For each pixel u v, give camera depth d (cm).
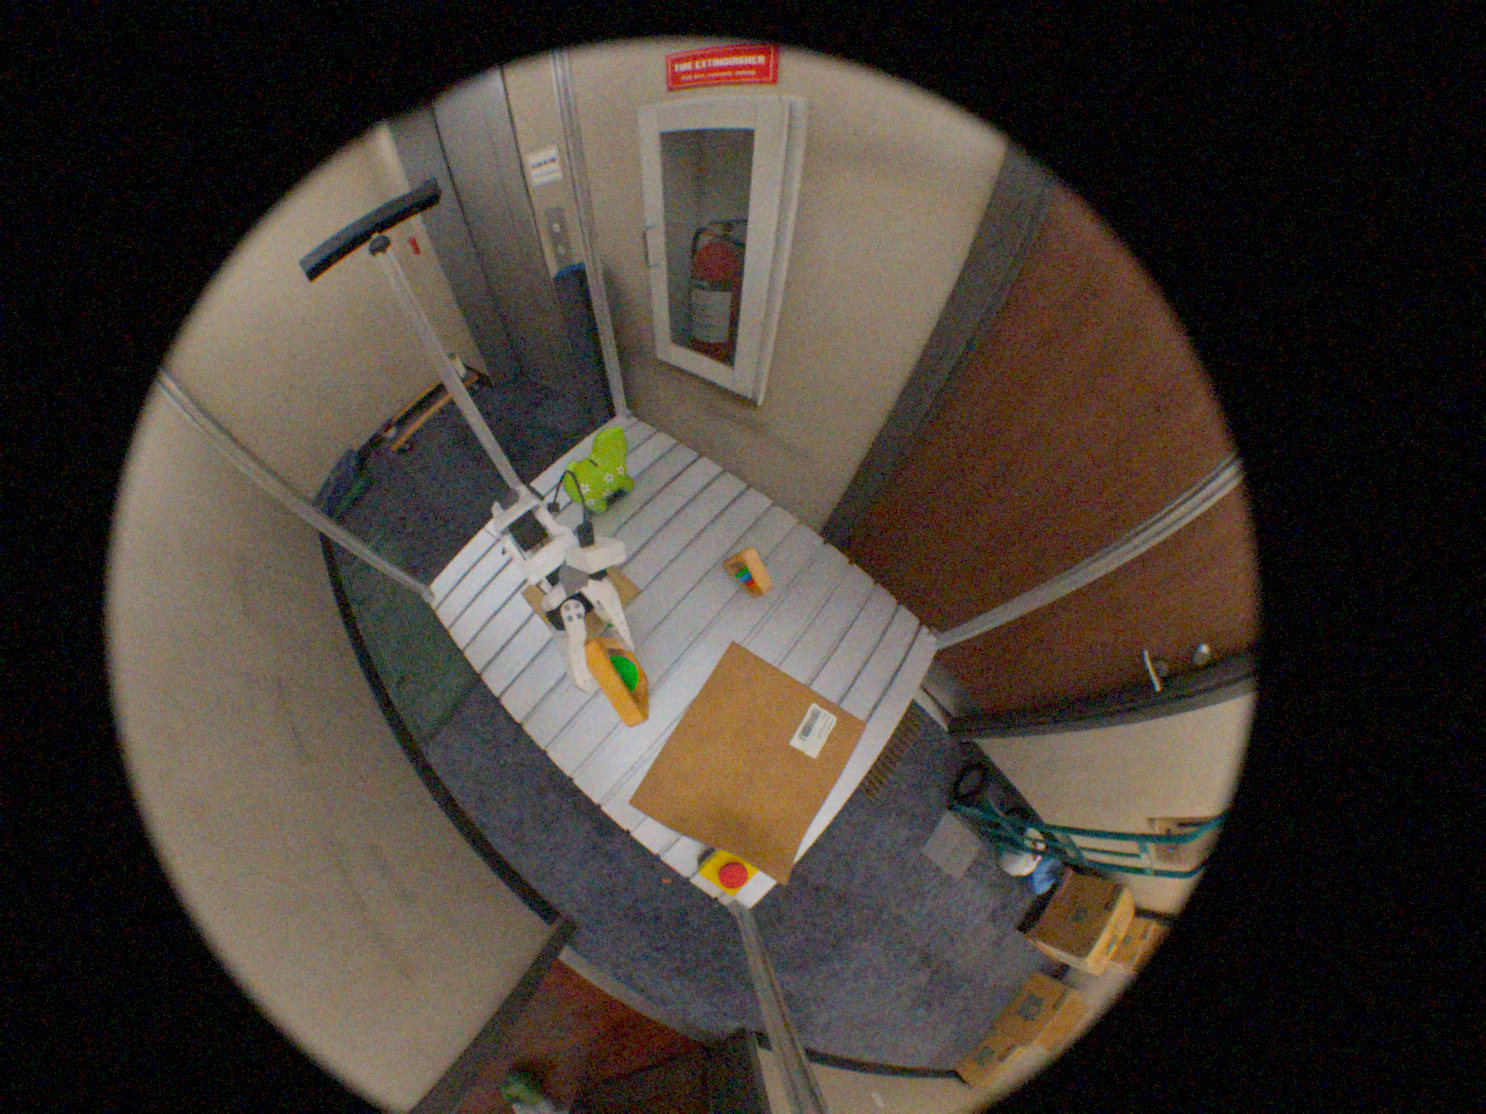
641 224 43.6
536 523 29.4
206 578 38.4
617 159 27.2
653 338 76.3
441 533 148.2
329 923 26.3
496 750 117.5
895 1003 71.9
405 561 143.4
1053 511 39.1
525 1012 76.0
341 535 35.0
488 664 55.8
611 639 36.0
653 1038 74.0
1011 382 31.0
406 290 18.8
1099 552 19.2
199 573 34.9
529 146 23.5
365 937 31.7
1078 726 51.5
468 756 116.4
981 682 88.7
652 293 58.4
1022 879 84.5
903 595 95.0
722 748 50.3
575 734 51.5
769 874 38.8
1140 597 26.8
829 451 71.4
